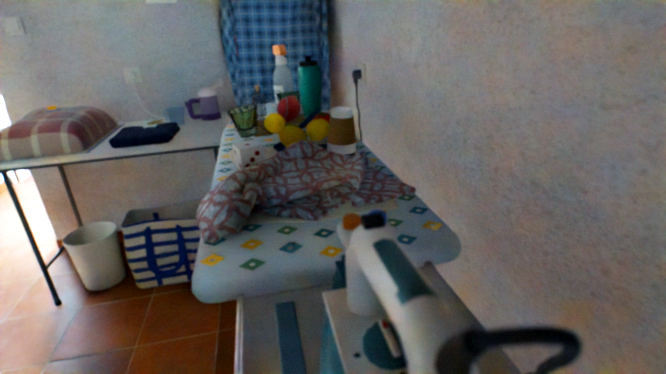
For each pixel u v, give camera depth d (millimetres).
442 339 180
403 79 1109
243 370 346
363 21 1410
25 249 2325
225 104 2166
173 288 1889
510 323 741
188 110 1938
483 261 809
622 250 481
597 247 518
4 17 1806
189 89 2099
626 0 435
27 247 2346
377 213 281
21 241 2421
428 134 992
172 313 1722
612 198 486
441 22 852
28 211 2840
